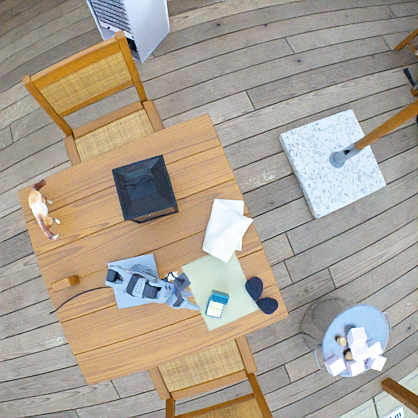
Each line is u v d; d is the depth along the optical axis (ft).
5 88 6.394
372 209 6.137
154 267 3.527
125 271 2.965
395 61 6.534
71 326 3.489
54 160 6.206
